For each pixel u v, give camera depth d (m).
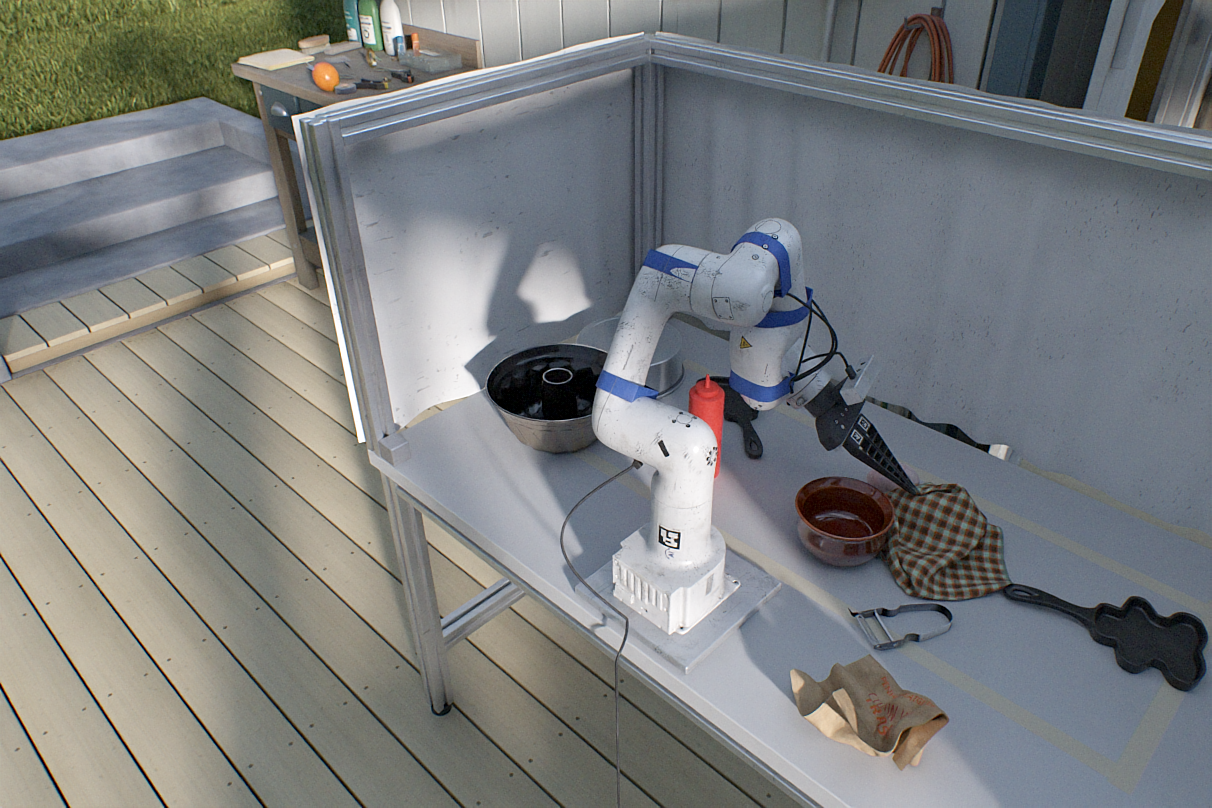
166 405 2.951
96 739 1.892
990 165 1.328
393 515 1.625
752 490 1.442
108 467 2.677
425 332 1.575
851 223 1.543
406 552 1.652
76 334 3.230
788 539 1.345
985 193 1.351
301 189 4.149
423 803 1.758
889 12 2.026
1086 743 1.048
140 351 3.249
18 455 2.734
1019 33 1.837
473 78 1.405
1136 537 1.337
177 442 2.778
